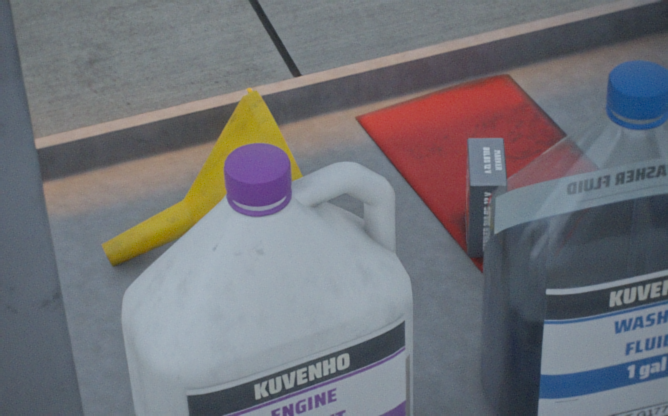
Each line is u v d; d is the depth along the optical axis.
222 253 1.126
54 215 1.531
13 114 0.839
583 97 1.631
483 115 1.612
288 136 1.603
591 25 1.665
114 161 1.575
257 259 1.124
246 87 1.918
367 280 1.161
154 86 1.925
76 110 1.897
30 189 0.870
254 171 1.109
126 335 1.181
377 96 1.631
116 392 1.370
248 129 1.430
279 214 1.123
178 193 1.548
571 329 1.224
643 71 1.174
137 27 2.010
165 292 1.150
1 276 0.898
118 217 1.526
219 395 1.148
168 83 1.928
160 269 1.162
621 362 1.258
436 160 1.566
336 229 1.155
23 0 2.059
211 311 1.128
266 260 1.126
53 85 1.932
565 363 1.246
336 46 1.969
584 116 1.610
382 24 1.998
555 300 1.205
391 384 1.217
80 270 1.477
